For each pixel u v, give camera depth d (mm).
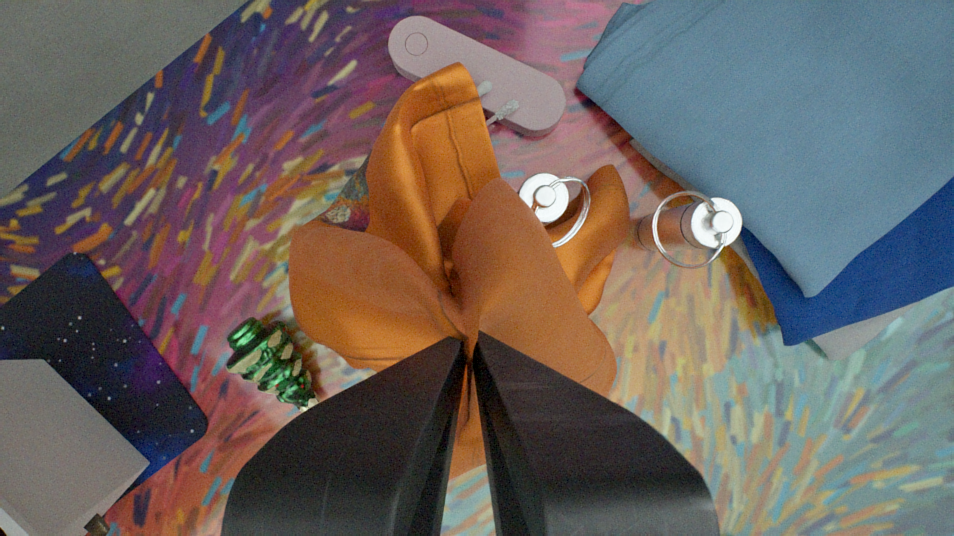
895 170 303
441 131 326
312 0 342
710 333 335
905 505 332
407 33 325
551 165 338
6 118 492
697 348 335
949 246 307
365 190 324
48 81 488
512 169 339
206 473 348
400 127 307
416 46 325
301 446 79
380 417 90
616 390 338
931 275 304
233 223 346
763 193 298
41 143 549
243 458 347
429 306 146
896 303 305
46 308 348
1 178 554
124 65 534
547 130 329
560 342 205
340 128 342
